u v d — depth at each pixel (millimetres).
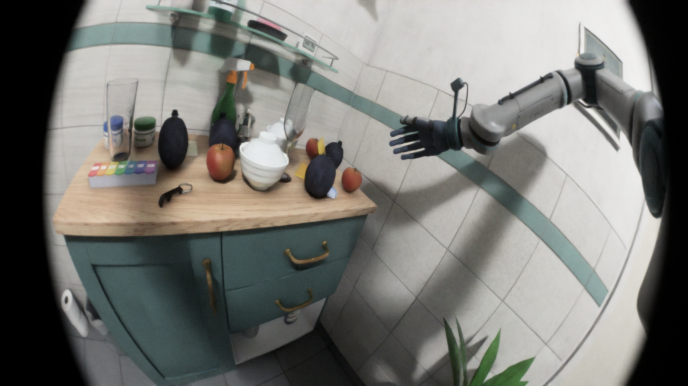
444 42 548
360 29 677
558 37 239
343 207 513
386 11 702
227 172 327
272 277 446
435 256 589
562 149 301
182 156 275
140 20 128
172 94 321
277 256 428
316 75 653
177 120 248
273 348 676
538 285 340
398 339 670
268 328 744
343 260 676
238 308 399
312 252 521
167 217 191
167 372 248
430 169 605
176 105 345
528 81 361
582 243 239
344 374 804
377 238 755
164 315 229
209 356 385
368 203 614
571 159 279
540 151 353
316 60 481
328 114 781
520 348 344
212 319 342
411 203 654
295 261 431
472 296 491
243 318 428
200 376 368
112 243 105
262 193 387
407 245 662
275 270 444
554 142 320
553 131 320
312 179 448
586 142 230
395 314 686
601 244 177
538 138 360
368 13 655
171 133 236
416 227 639
